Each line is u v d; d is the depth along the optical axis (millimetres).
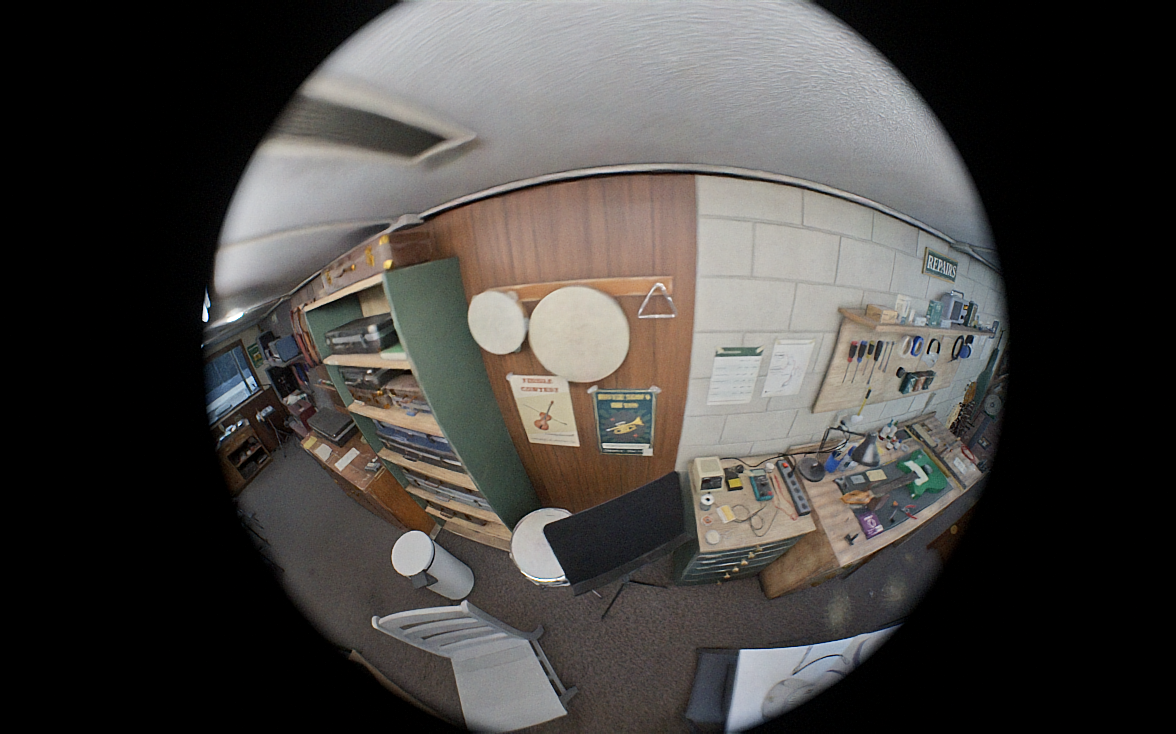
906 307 478
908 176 195
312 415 1243
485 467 950
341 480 1130
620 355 827
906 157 147
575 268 794
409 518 1181
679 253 732
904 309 484
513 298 814
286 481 1246
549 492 1429
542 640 796
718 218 668
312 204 222
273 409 1579
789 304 746
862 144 192
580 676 593
